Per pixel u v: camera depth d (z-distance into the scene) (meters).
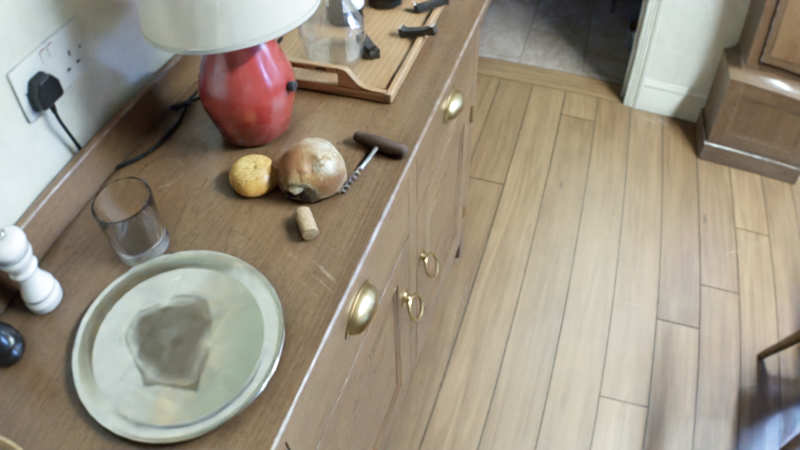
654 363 1.632
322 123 0.956
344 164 0.844
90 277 0.759
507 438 1.510
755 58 1.855
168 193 0.861
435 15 1.149
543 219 2.018
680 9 2.048
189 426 0.606
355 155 0.901
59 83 0.744
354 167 0.884
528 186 2.126
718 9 1.981
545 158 2.224
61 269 0.769
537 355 1.672
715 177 2.140
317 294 0.733
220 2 0.669
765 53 1.812
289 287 0.741
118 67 0.899
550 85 2.540
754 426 1.468
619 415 1.533
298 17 0.741
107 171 0.882
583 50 2.737
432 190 1.220
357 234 0.796
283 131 0.929
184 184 0.873
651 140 2.286
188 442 0.606
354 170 0.879
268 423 0.621
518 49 2.742
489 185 2.134
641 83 2.328
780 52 1.779
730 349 1.643
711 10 1.997
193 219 0.824
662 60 2.237
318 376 0.765
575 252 1.918
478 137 2.313
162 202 0.849
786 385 1.540
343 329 0.828
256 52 0.815
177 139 0.945
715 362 1.618
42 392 0.642
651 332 1.702
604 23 2.922
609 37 2.825
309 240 0.792
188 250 0.766
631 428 1.505
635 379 1.602
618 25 2.911
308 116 0.970
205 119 0.977
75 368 0.649
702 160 2.205
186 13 0.675
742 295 1.771
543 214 2.033
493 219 2.027
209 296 0.727
